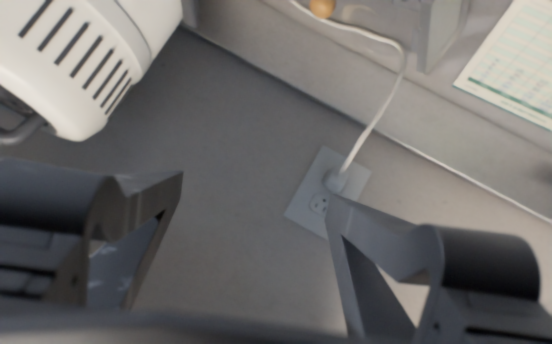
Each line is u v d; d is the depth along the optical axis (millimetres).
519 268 96
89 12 491
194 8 587
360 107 769
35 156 728
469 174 754
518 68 645
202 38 787
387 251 119
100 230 99
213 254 711
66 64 485
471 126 774
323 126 774
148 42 560
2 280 74
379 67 789
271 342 51
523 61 630
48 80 479
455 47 673
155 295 691
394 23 691
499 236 101
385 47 746
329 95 770
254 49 781
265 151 756
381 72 787
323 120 776
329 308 703
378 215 139
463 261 95
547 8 544
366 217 134
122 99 579
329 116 779
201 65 785
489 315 88
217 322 52
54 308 71
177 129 755
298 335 53
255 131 763
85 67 500
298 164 755
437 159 756
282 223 730
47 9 468
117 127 748
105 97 538
